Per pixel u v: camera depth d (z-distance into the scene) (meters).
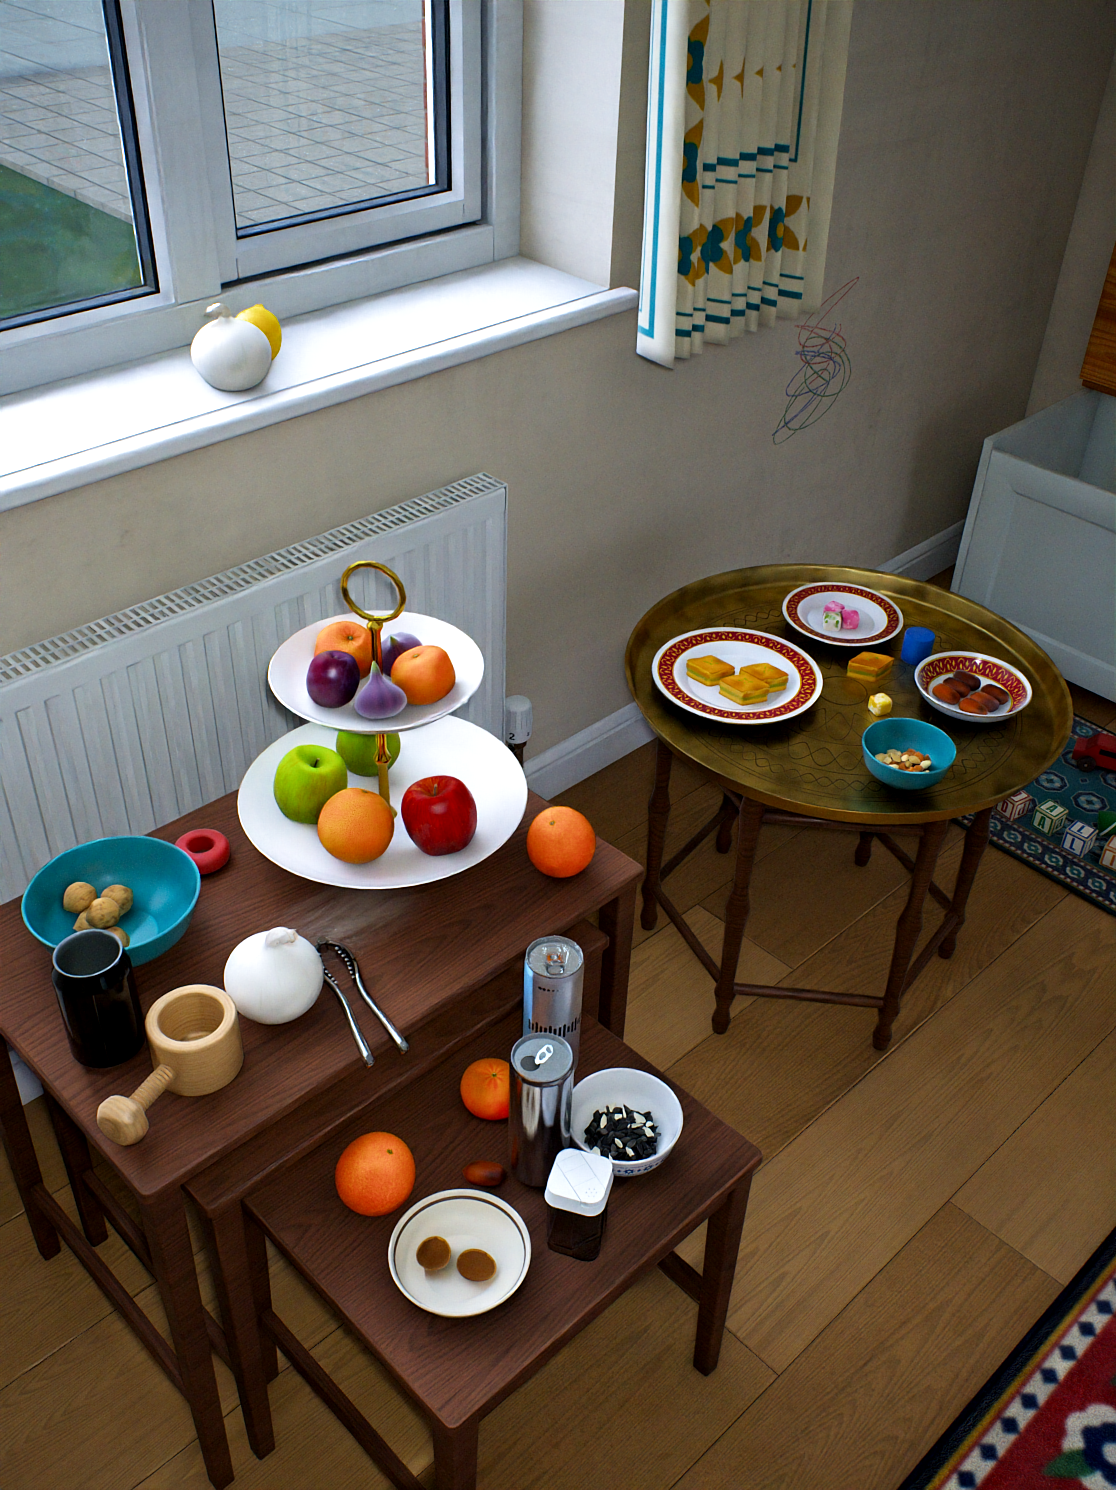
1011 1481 1.486
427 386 1.789
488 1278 1.224
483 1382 1.163
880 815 1.622
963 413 2.833
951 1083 1.925
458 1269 1.229
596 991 1.534
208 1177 1.236
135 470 1.545
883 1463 1.507
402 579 1.814
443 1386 1.159
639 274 1.971
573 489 2.085
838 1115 1.876
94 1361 1.571
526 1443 1.512
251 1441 1.478
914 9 2.131
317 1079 1.243
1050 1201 1.778
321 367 1.686
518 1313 1.213
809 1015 2.017
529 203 1.986
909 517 2.874
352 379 1.662
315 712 1.343
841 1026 2.002
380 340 1.761
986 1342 1.622
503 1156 1.342
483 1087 1.350
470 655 1.403
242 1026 1.289
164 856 1.399
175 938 1.320
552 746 2.352
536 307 1.872
